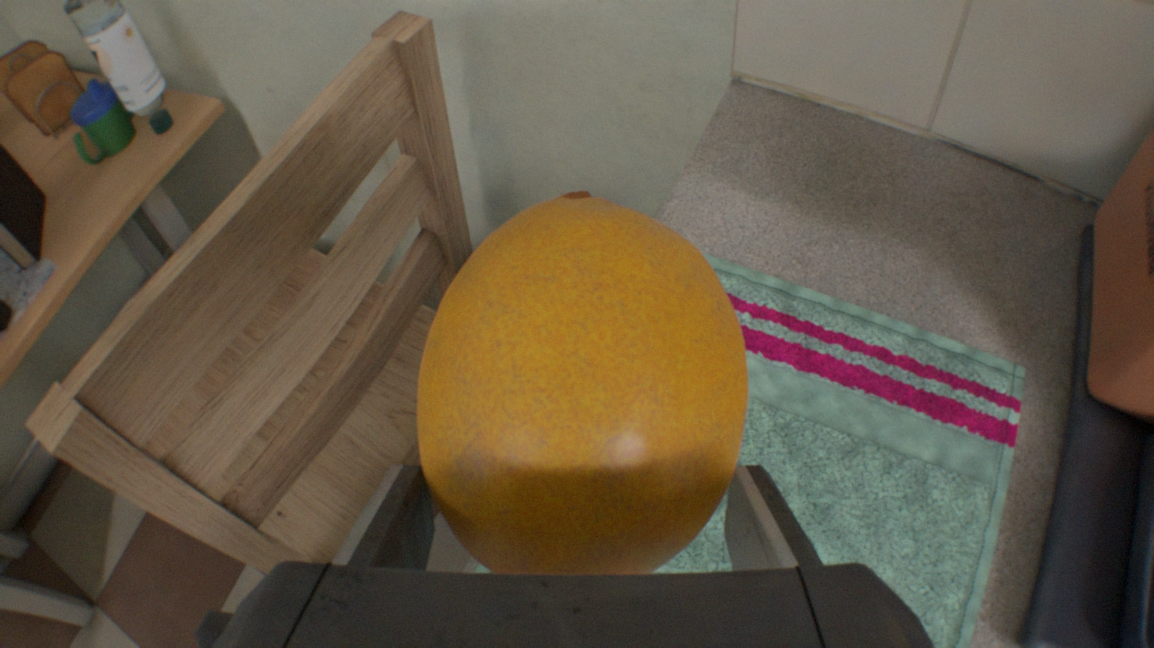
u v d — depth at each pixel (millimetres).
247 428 507
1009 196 419
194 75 842
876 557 303
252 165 990
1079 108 365
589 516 130
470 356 137
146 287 369
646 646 84
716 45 487
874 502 317
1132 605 242
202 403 896
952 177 430
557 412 128
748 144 455
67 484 1331
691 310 140
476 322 138
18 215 664
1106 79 339
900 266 394
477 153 727
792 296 383
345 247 545
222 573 1214
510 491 130
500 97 638
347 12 620
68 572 1213
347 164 479
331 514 801
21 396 1237
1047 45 345
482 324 137
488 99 648
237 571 1216
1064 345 356
